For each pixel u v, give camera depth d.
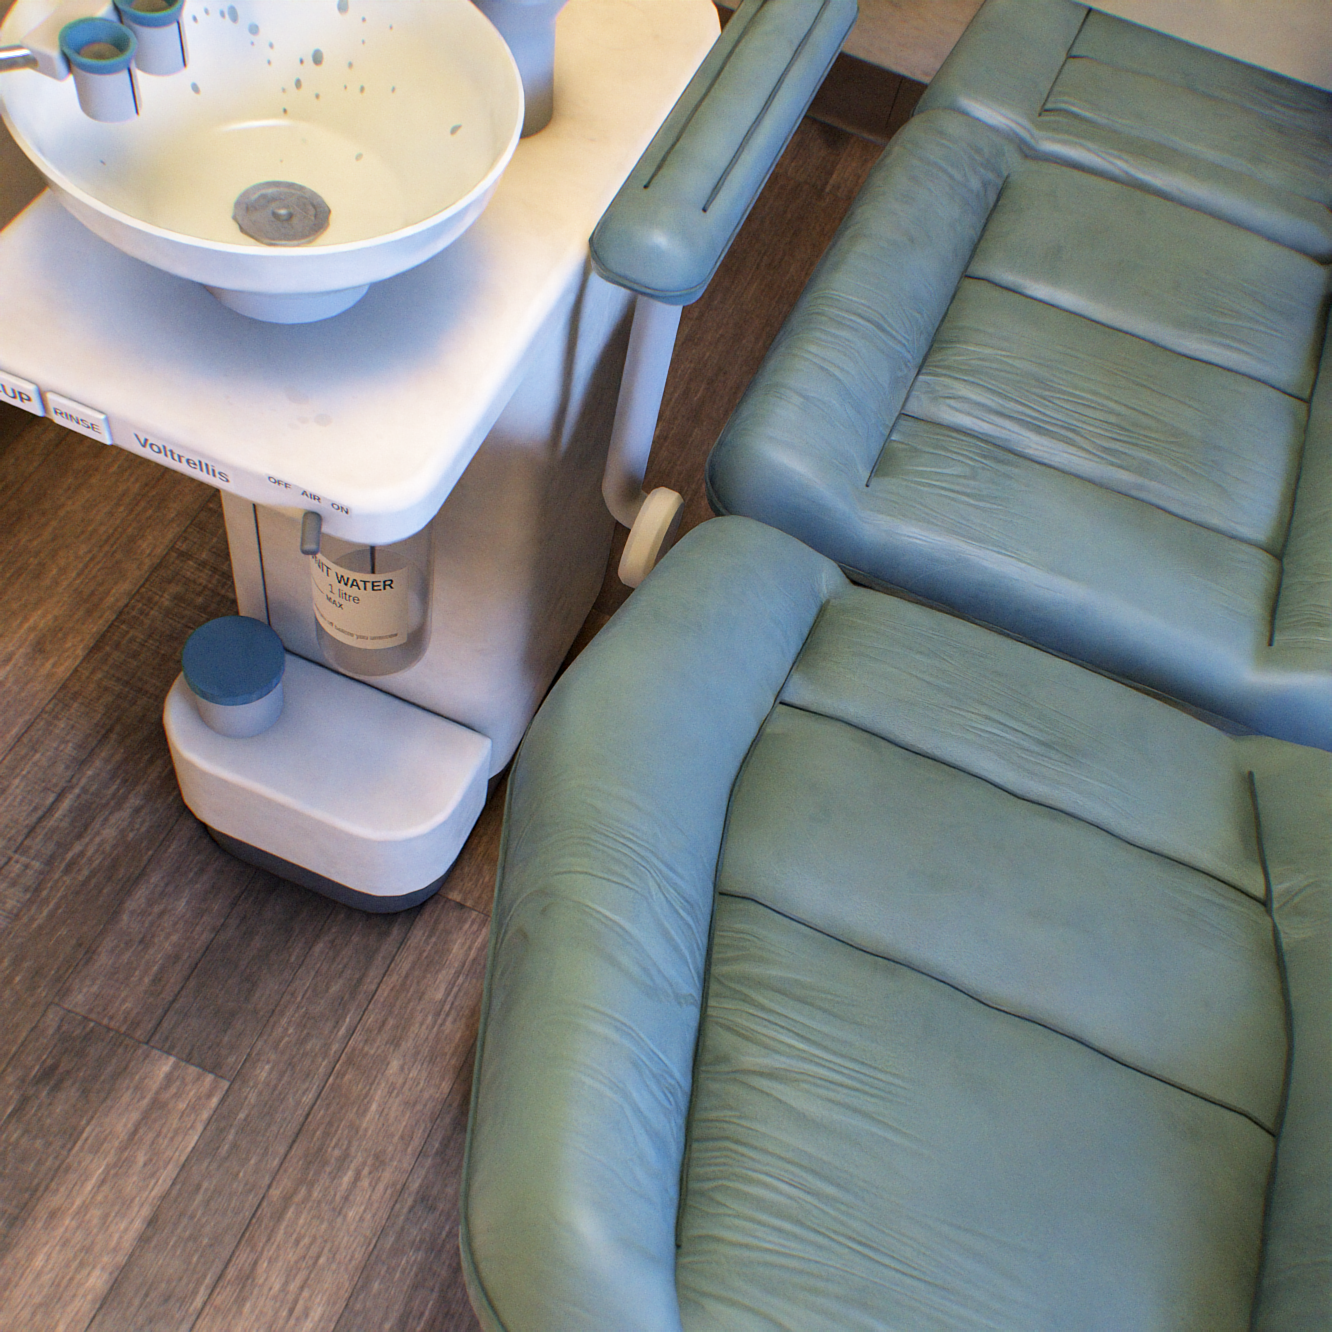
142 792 1.455
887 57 2.094
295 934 1.401
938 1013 0.636
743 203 0.841
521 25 0.867
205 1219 1.258
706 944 0.641
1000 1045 0.633
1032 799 0.798
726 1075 0.579
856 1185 0.546
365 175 0.841
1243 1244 0.589
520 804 0.681
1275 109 1.341
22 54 0.678
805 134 2.171
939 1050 0.616
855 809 0.729
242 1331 1.218
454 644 1.225
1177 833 0.802
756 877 0.681
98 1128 1.284
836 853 0.701
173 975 1.363
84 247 0.829
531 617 1.248
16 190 1.516
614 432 0.979
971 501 0.982
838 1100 0.577
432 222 0.710
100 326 0.800
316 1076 1.334
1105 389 1.059
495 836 1.487
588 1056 0.529
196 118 0.829
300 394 0.797
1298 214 1.208
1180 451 1.039
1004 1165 0.574
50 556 1.585
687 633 0.765
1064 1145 0.593
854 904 0.682
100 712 1.495
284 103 0.845
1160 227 1.164
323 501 0.770
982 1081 0.609
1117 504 1.005
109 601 1.566
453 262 0.869
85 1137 1.278
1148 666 0.957
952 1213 0.548
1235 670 0.950
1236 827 0.823
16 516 1.606
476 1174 0.531
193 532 1.630
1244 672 0.950
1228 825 0.821
